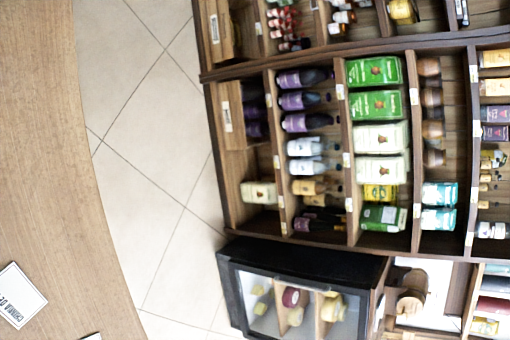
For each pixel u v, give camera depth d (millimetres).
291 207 1635
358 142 1304
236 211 1840
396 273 1487
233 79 1724
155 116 1455
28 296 266
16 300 255
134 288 1351
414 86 1055
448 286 1480
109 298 360
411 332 1620
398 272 1479
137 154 1376
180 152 1598
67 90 312
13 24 248
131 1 1273
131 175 1351
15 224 263
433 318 1572
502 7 990
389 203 1504
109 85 1232
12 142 260
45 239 292
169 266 1539
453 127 1275
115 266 371
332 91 1611
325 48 1231
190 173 1662
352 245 1398
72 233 322
